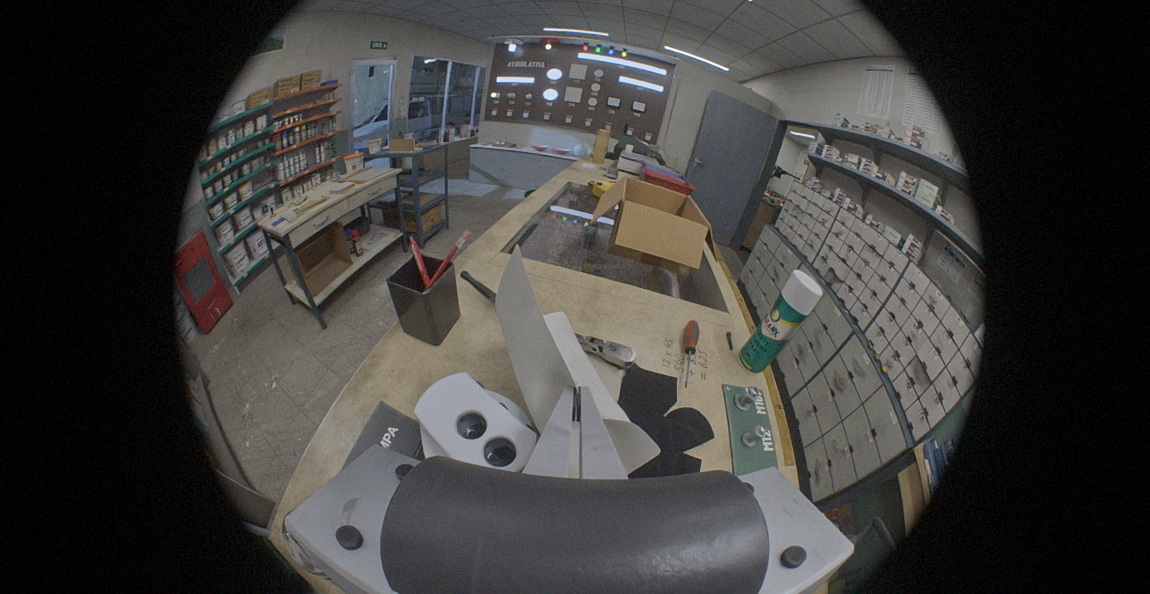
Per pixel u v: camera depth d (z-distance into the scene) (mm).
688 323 429
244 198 826
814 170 1642
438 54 2929
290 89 792
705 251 745
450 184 3474
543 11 2225
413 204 1904
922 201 407
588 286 490
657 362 376
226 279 844
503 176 3529
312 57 862
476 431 200
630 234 525
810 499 736
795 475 227
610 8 1939
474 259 493
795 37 985
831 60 913
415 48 2365
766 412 315
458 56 3440
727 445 274
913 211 545
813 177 1529
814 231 1483
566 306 437
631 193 752
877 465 420
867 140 763
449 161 4441
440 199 2087
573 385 174
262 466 357
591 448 95
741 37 1606
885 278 746
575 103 2963
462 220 2581
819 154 1418
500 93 2967
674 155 3196
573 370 288
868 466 472
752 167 2706
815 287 278
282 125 985
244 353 691
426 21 2048
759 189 2835
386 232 1786
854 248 1032
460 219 2594
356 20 1025
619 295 487
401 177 1760
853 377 813
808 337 1303
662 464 245
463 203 2945
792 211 1804
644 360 375
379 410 215
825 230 1347
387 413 216
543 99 2978
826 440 844
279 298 1166
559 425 114
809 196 1545
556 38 2223
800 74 1520
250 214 981
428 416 165
